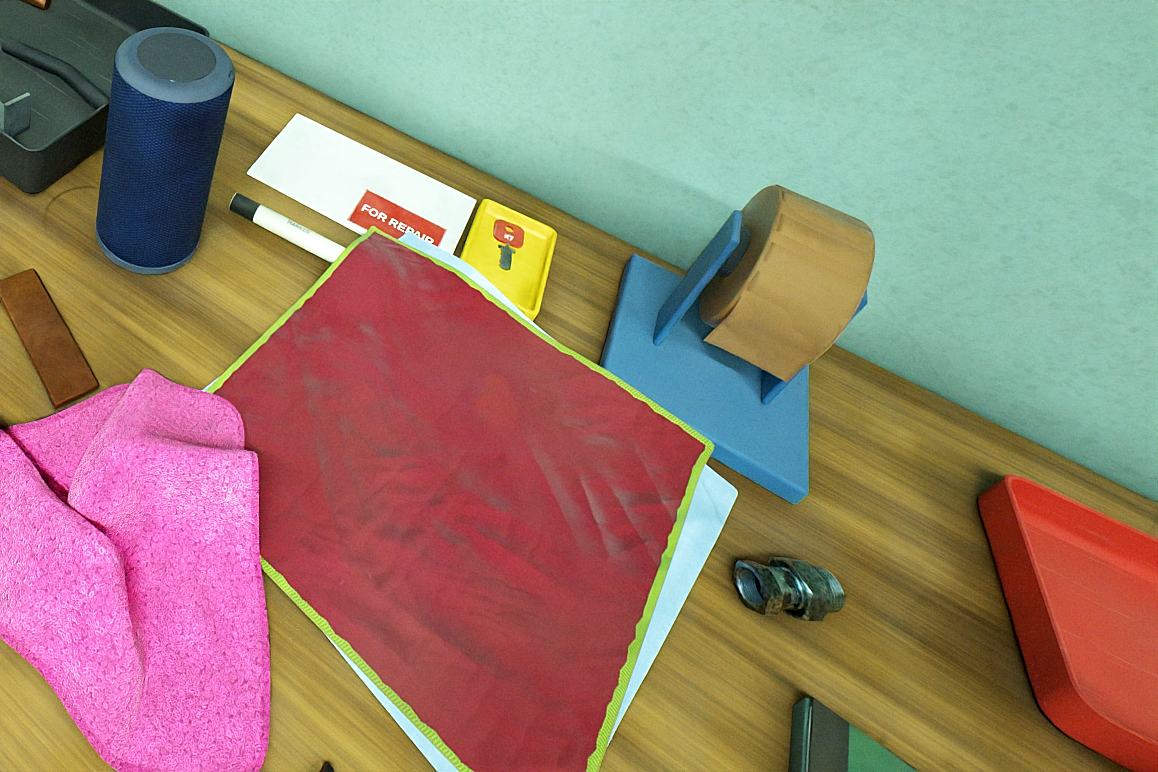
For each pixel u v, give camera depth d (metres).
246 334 0.550
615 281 0.627
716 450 0.507
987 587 0.465
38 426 0.476
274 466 0.474
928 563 0.472
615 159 0.648
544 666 0.406
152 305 0.561
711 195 0.615
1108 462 0.533
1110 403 0.520
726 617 0.436
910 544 0.481
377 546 0.444
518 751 0.376
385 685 0.392
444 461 0.489
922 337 0.569
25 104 0.670
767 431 0.515
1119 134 0.467
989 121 0.499
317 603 0.418
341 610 0.416
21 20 0.825
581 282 0.622
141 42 0.527
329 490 0.466
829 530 0.482
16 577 0.396
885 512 0.495
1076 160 0.482
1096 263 0.496
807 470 0.496
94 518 0.416
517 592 0.433
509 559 0.446
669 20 0.583
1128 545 0.477
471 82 0.695
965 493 0.512
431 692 0.391
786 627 0.435
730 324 0.491
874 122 0.535
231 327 0.553
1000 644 0.440
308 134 0.726
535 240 0.648
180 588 0.413
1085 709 0.396
